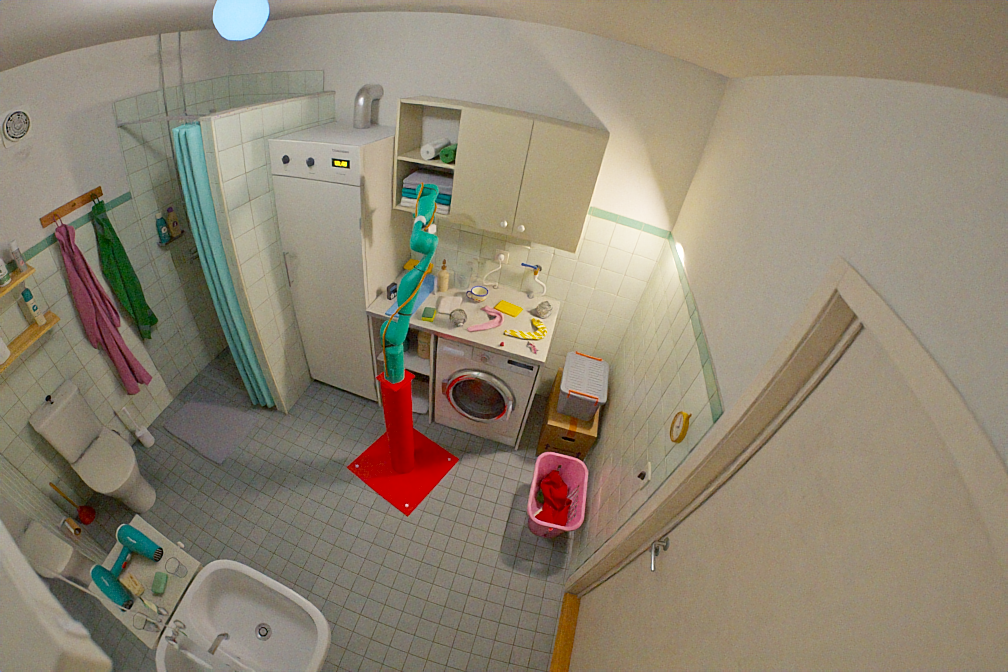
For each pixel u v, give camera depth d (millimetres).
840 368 641
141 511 1582
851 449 551
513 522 2225
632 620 1203
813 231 704
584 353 2706
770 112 972
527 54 1571
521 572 1993
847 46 406
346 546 1892
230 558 1628
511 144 1632
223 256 1599
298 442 2308
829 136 650
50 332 1136
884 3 214
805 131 758
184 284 2134
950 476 320
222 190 1360
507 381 2231
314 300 2140
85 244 1255
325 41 1628
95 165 1152
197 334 2387
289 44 1644
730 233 1196
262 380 2210
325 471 2207
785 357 723
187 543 1589
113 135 1187
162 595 822
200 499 1810
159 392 2092
